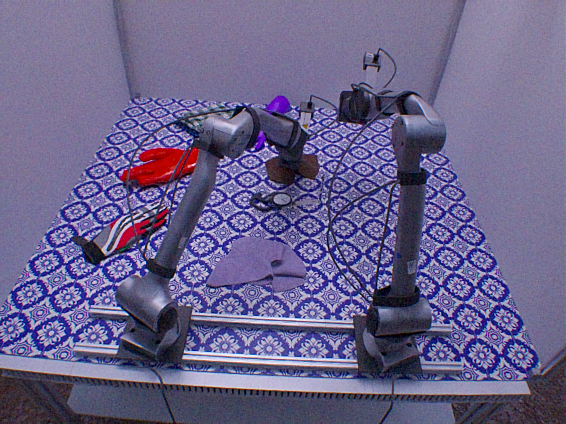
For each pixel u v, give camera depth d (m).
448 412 1.215
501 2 1.081
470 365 0.836
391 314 0.736
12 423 1.309
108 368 0.788
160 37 1.446
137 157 1.310
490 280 1.015
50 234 1.038
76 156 1.185
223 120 0.733
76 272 0.954
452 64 1.413
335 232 1.111
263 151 1.377
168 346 0.794
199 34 1.437
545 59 0.885
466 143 1.284
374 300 0.740
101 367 0.789
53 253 0.992
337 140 1.458
